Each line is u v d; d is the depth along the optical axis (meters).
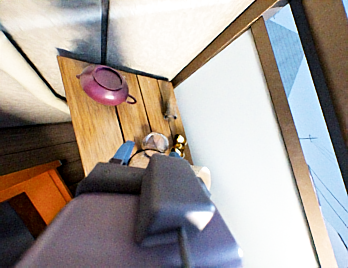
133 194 0.051
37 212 0.399
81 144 0.191
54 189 0.445
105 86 0.169
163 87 0.391
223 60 0.297
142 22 0.202
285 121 0.218
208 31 0.263
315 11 0.158
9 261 0.304
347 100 0.152
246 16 0.229
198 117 0.406
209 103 0.357
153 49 0.273
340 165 0.192
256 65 0.243
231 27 0.254
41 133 0.575
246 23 0.231
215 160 0.383
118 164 0.064
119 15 0.181
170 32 0.238
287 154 0.232
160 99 0.366
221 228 0.052
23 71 0.194
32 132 0.554
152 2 0.175
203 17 0.224
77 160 0.663
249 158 0.293
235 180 0.338
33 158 0.539
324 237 0.208
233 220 0.373
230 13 0.231
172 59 0.332
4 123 0.458
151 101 0.334
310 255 0.235
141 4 0.174
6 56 0.161
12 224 0.318
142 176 0.063
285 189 0.246
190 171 0.057
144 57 0.292
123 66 0.305
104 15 0.180
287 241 0.263
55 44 0.199
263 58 0.226
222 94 0.317
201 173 0.374
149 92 0.336
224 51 0.290
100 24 0.187
